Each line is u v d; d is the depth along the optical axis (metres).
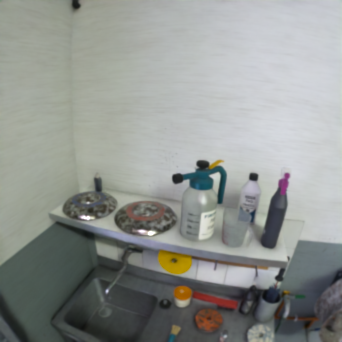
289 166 0.825
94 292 1.201
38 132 0.831
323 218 0.845
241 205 0.813
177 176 0.642
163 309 1.029
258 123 0.809
